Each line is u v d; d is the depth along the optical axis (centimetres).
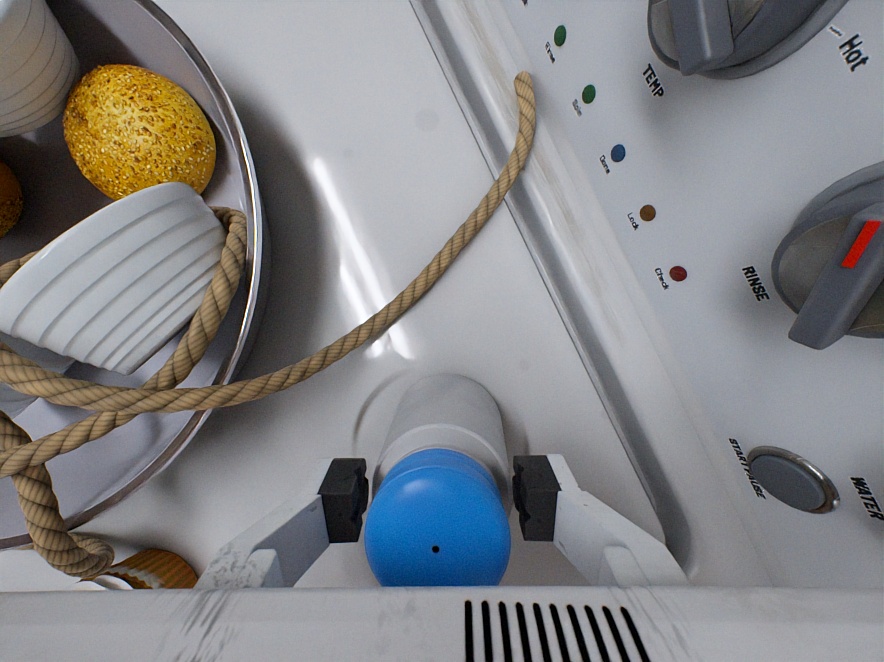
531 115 18.7
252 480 20.2
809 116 10.4
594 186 18.3
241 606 5.8
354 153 20.1
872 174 9.6
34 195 20.9
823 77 9.9
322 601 5.8
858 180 9.9
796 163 11.0
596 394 19.4
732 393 16.1
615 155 16.3
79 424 13.5
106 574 17.7
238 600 5.9
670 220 15.4
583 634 5.2
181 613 5.7
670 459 19.1
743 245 13.3
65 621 5.7
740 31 9.4
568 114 17.9
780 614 5.4
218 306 13.6
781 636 5.1
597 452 19.1
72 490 17.6
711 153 13.0
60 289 11.4
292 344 20.1
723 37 9.4
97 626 5.6
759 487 16.8
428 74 20.1
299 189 20.3
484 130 22.3
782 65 10.5
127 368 13.9
